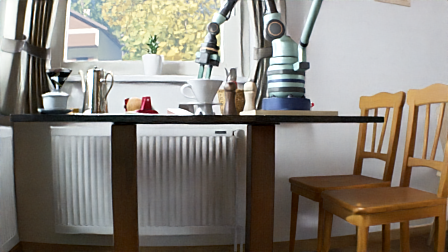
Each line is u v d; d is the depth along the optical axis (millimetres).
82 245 2144
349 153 2360
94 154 2063
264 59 2183
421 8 2446
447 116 2053
